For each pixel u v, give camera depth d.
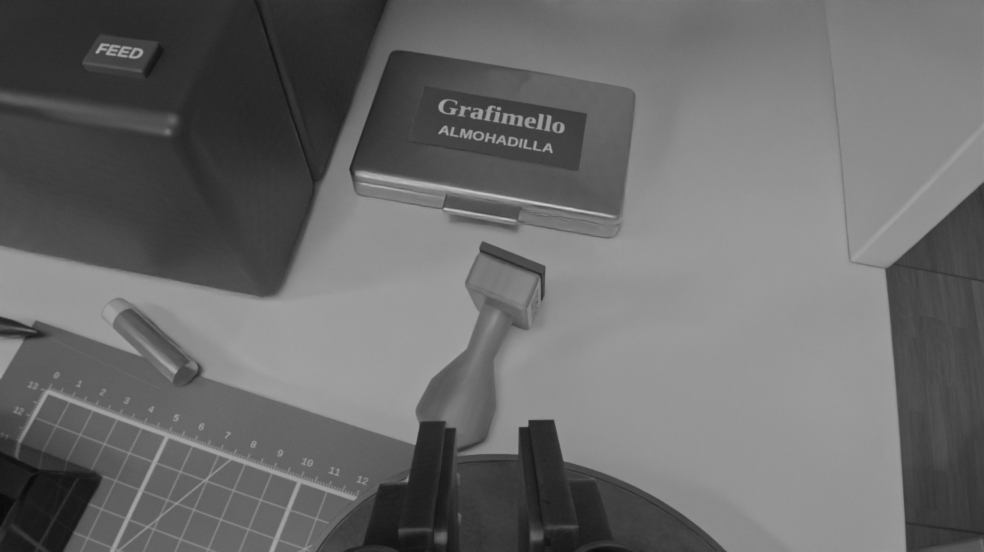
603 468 0.236
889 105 0.265
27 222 0.229
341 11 0.265
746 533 0.228
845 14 0.323
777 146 0.307
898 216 0.248
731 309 0.268
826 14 0.348
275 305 0.258
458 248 0.274
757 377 0.255
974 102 0.207
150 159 0.178
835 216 0.291
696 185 0.294
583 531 0.111
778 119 0.315
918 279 1.165
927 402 1.059
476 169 0.272
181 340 0.249
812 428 0.247
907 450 1.021
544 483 0.111
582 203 0.268
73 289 0.256
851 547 0.227
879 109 0.273
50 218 0.223
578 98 0.292
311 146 0.262
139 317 0.242
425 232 0.276
